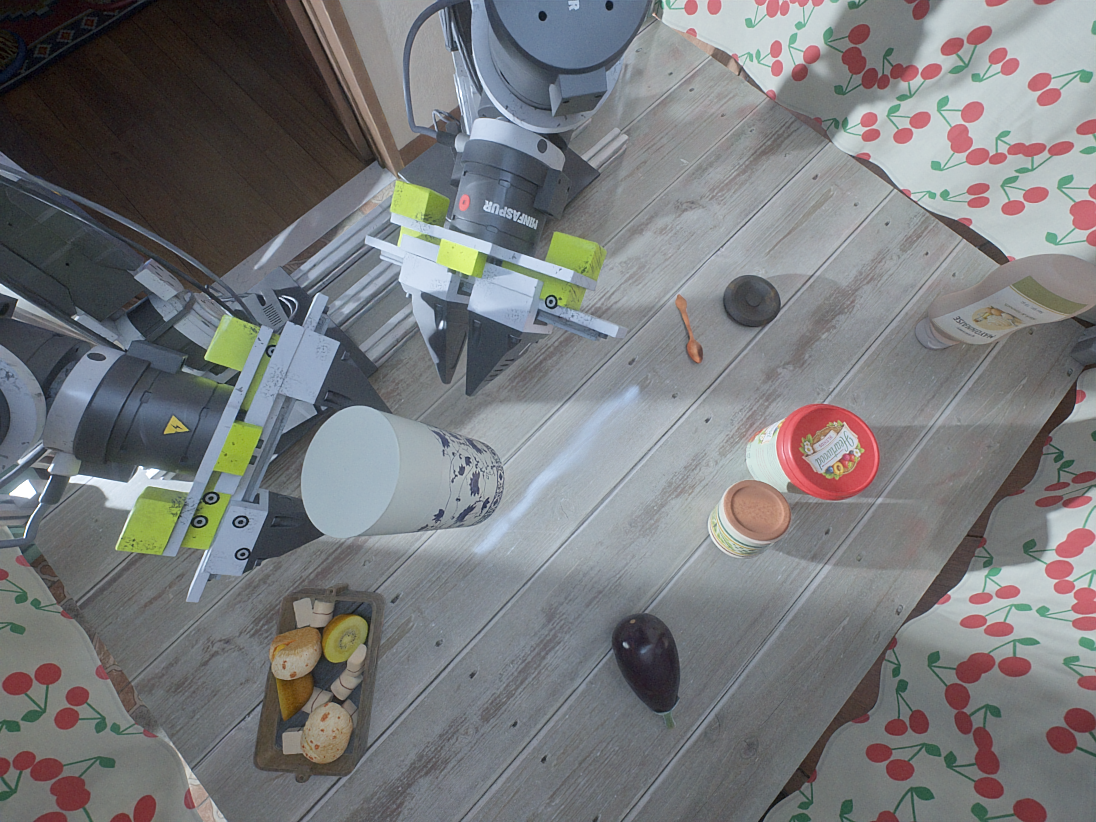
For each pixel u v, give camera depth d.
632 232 0.662
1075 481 0.523
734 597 0.539
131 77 1.686
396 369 0.608
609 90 0.197
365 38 1.142
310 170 1.583
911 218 0.671
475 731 0.503
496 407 0.596
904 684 0.485
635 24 0.149
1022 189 0.589
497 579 0.543
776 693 0.514
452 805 0.486
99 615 0.531
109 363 0.205
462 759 0.496
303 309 0.590
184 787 0.483
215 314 0.419
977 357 0.616
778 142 0.704
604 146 0.668
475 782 0.491
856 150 0.689
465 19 0.411
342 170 1.584
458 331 0.288
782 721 0.507
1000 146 0.560
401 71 1.284
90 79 1.683
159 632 0.527
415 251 0.267
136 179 1.572
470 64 0.398
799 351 0.617
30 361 0.186
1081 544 0.455
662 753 0.499
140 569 0.544
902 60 0.570
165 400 0.214
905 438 0.588
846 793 0.448
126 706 1.170
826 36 0.612
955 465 0.579
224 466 0.227
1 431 0.161
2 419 0.160
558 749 0.499
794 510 0.564
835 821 0.436
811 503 0.567
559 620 0.532
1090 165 0.526
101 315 0.366
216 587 0.539
